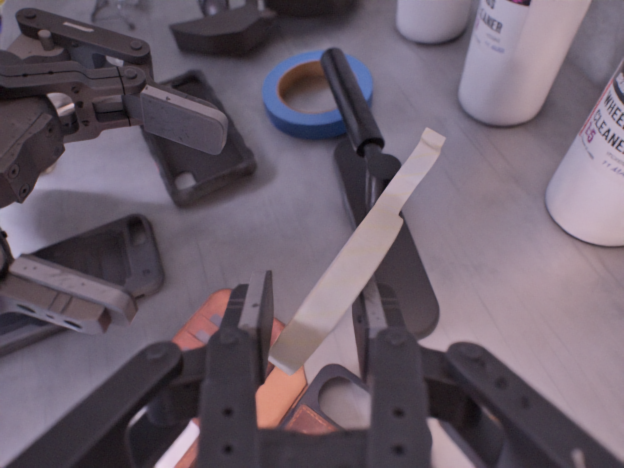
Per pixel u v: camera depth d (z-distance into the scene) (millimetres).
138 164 398
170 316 313
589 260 303
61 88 174
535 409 97
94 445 91
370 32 469
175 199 361
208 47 465
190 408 118
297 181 368
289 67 422
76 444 90
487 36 325
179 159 391
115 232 346
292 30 485
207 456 81
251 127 409
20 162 162
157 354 113
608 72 381
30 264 138
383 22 476
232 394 95
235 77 451
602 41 377
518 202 334
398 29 467
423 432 86
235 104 429
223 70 460
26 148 165
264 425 265
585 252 307
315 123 378
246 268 328
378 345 117
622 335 274
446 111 394
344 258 136
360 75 405
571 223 306
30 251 357
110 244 339
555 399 258
